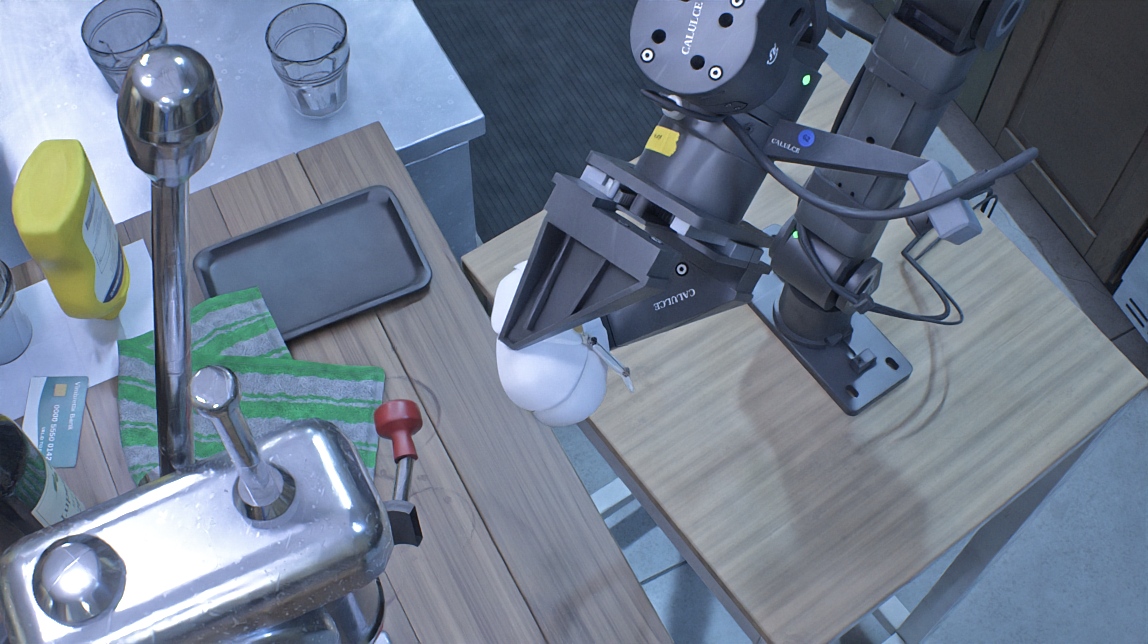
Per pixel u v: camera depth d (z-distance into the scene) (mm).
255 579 492
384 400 1063
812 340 1105
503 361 675
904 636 1768
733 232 652
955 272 1164
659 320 727
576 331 690
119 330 1092
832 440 1076
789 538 1031
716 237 653
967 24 831
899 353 1108
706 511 1043
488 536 1004
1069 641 1913
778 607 1002
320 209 1144
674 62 571
